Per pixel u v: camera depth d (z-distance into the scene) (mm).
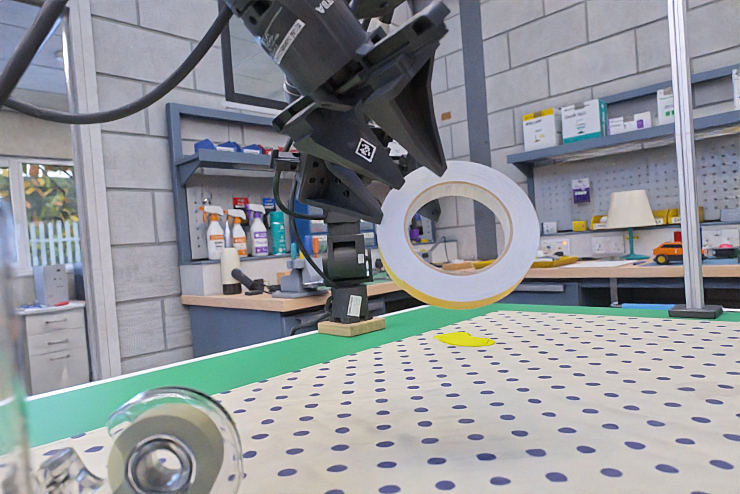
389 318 933
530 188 2803
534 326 745
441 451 334
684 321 698
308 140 343
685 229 736
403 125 294
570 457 311
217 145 2161
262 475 319
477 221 3117
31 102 4235
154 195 2041
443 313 944
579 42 2608
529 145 2592
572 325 730
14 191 4453
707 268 1645
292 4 278
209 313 1971
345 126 357
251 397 491
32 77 3683
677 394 409
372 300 1922
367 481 300
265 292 1809
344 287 803
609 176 2502
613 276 1855
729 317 706
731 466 285
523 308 931
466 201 3164
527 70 2819
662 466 291
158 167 2055
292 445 364
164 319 2052
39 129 4566
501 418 386
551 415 384
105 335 1872
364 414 418
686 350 544
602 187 2529
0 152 4347
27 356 3901
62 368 4022
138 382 589
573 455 314
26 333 3872
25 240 4516
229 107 2307
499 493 275
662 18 2339
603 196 2529
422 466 314
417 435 365
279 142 2504
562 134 2550
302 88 310
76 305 4095
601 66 2540
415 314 958
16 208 4459
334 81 315
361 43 299
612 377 468
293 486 301
